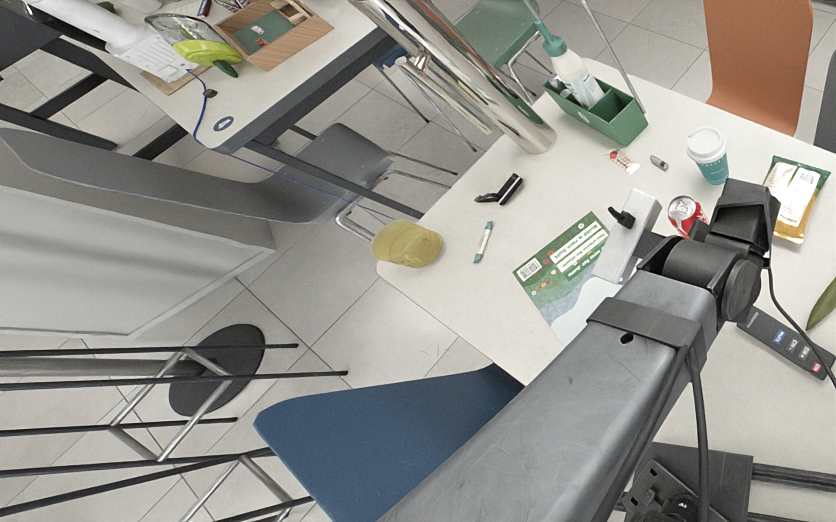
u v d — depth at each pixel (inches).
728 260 7.64
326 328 55.70
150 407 53.17
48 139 31.66
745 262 8.10
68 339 58.96
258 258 61.28
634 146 26.75
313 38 35.08
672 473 17.18
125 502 48.26
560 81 25.42
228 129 31.36
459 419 25.44
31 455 51.90
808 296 21.25
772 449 18.34
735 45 36.17
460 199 26.23
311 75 33.27
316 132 72.90
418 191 64.69
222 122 31.75
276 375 45.71
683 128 27.02
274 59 33.91
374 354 53.39
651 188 25.17
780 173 22.66
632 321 5.96
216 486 37.79
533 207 25.40
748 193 10.15
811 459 18.02
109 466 36.40
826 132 33.49
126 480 31.81
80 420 53.32
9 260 44.67
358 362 53.13
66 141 32.74
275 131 33.85
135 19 39.72
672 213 18.82
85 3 29.80
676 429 19.08
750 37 34.35
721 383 19.78
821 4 74.82
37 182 43.06
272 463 48.58
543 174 26.47
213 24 38.00
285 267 60.76
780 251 22.50
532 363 21.11
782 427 18.69
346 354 53.78
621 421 4.70
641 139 26.96
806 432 18.50
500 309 22.60
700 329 5.99
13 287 46.35
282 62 34.41
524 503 3.76
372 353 53.48
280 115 32.77
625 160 25.86
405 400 24.51
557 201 25.42
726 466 17.30
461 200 26.18
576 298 22.21
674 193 24.85
